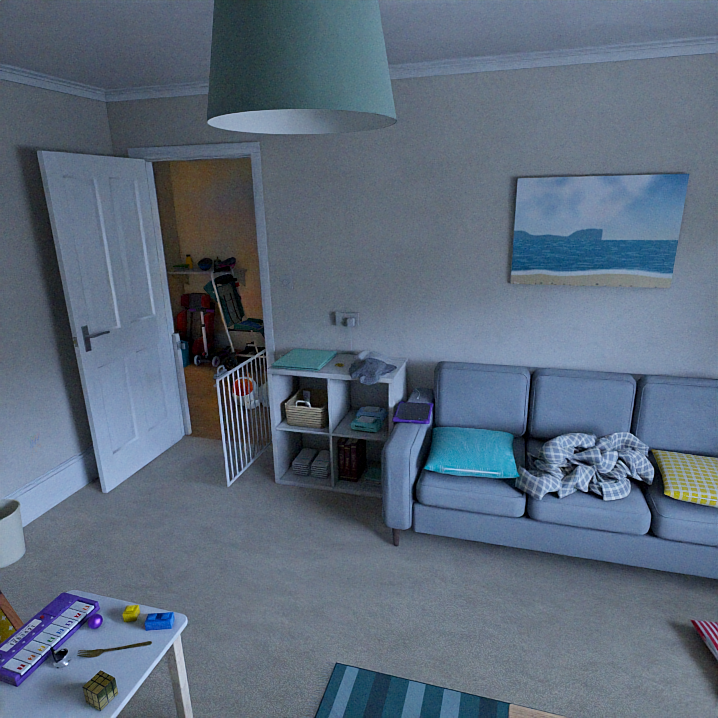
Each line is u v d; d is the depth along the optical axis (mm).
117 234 3173
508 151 2763
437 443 2613
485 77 2691
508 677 1965
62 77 2895
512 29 2194
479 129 2770
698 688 1908
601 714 1820
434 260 3039
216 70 839
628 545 2306
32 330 2920
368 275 3176
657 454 2541
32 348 2927
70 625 1612
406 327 3207
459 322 3106
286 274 3323
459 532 2524
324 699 1886
